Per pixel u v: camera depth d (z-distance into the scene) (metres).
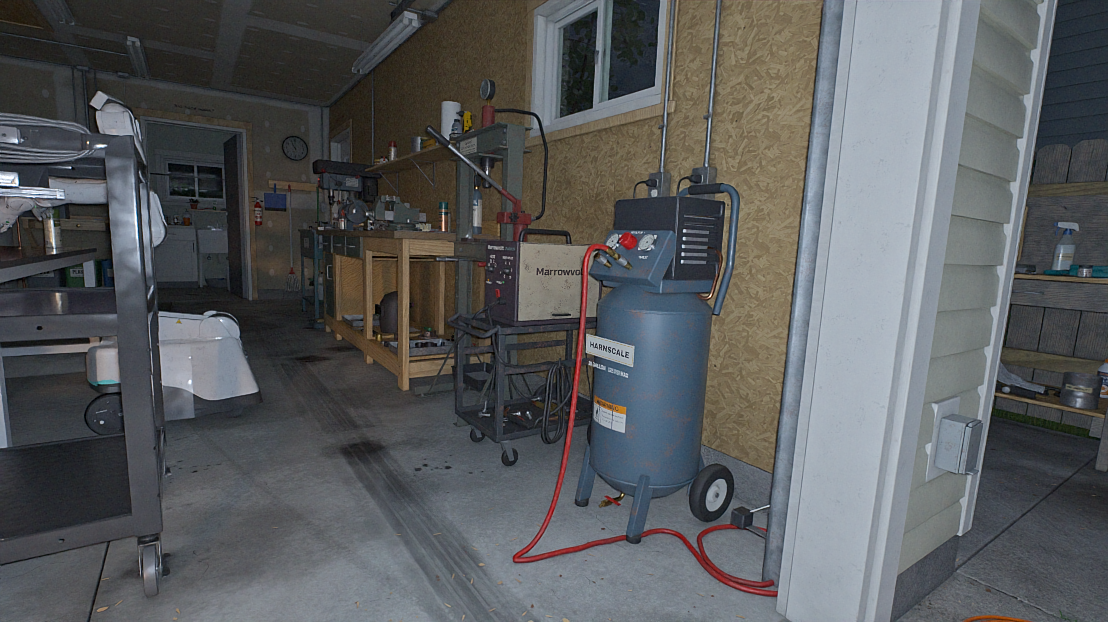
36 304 1.277
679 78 2.000
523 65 2.907
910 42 0.989
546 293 2.064
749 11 1.740
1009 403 2.991
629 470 1.575
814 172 1.243
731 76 1.810
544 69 2.820
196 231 7.694
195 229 8.163
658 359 1.511
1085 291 2.246
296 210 6.814
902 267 1.020
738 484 1.863
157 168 7.783
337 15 3.950
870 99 1.053
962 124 1.027
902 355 1.059
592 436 1.699
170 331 2.338
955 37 0.963
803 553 1.219
